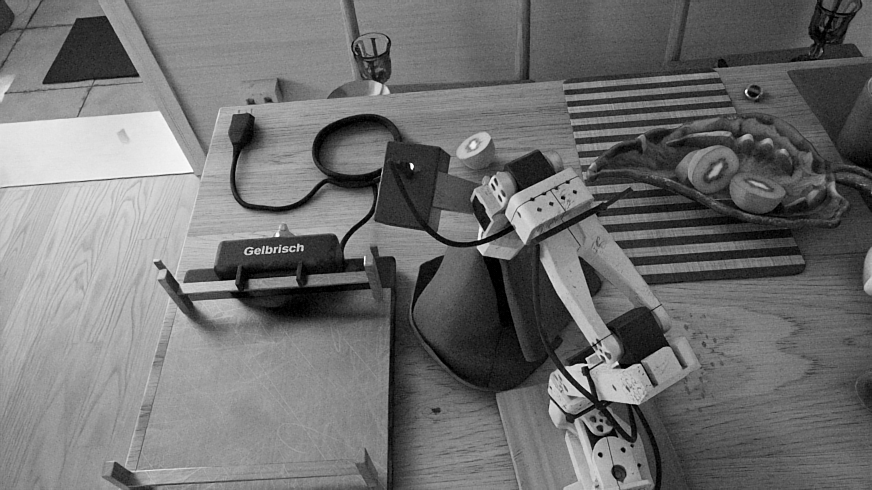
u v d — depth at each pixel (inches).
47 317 66.51
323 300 28.93
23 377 62.43
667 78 37.63
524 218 17.49
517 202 17.60
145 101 86.74
